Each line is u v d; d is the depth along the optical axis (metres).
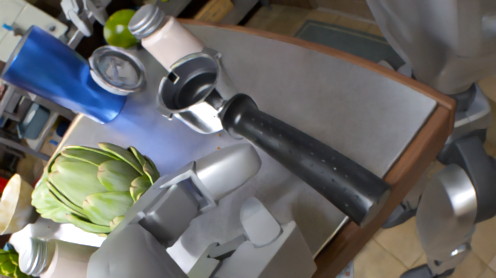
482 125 0.250
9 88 1.490
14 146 1.770
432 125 0.166
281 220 0.237
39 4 1.181
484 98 0.230
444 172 0.320
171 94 0.260
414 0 0.129
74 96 0.371
